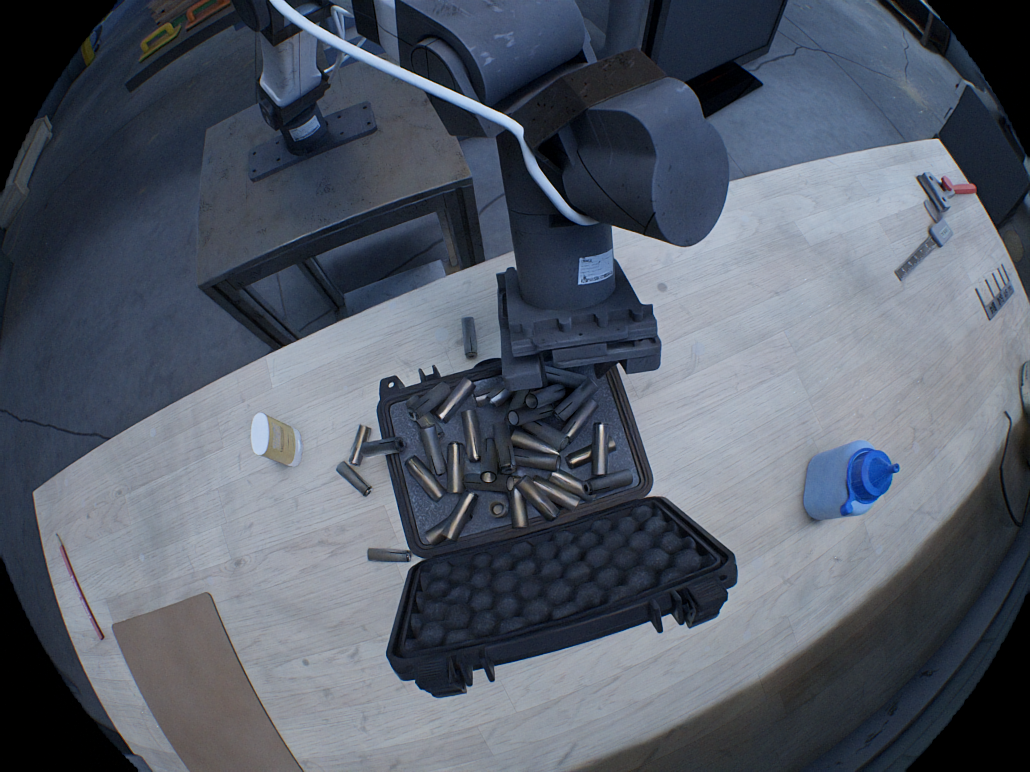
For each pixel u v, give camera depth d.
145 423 0.487
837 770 0.294
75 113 2.199
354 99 0.648
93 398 1.419
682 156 0.178
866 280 0.528
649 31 1.254
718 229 0.547
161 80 2.047
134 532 0.445
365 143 0.616
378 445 0.393
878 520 0.439
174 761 0.340
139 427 0.485
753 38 1.630
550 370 0.411
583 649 0.417
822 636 0.405
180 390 1.423
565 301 0.274
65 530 0.438
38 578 1.154
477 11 0.171
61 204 1.798
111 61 2.423
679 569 0.266
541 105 0.186
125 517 0.450
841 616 0.410
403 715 0.396
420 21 0.174
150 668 0.388
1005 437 0.455
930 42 2.420
